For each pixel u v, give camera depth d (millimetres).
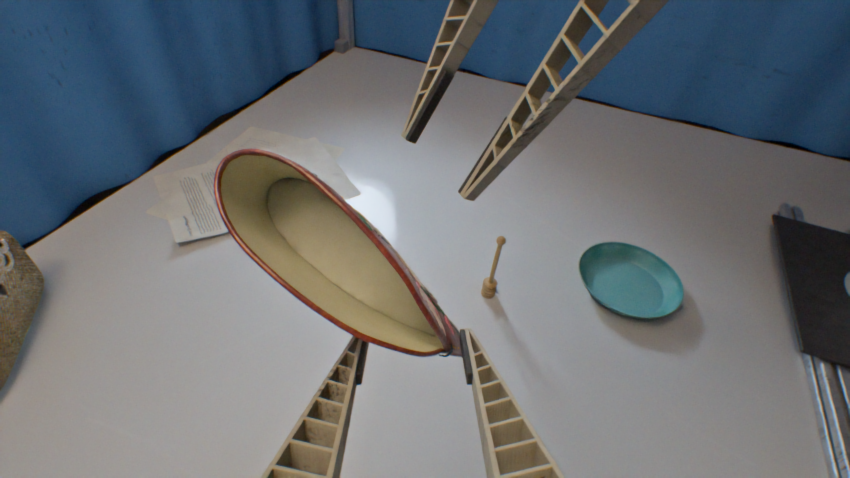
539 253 728
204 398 523
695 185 891
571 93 148
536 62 1130
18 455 469
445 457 492
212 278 650
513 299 656
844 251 720
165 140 852
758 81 973
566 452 504
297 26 1086
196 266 664
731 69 983
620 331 627
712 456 512
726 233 792
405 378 556
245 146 889
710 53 977
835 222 833
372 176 848
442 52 187
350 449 492
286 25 1064
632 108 1100
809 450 524
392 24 1210
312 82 1105
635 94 1079
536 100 156
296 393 534
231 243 702
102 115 715
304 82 1103
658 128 1046
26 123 636
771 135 1030
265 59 1029
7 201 635
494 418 155
